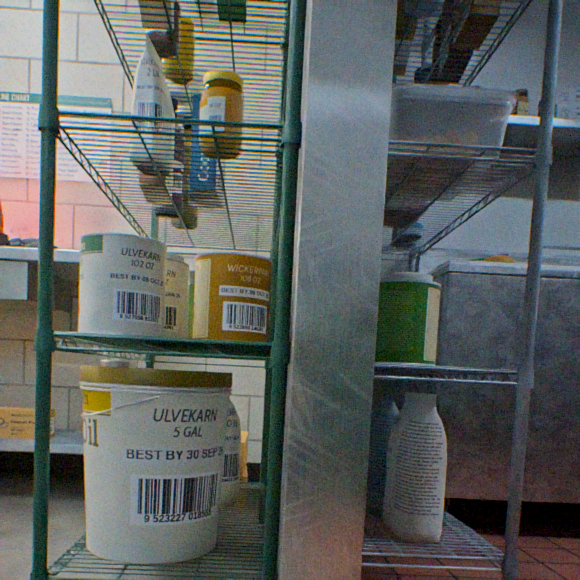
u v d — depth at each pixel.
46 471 0.972
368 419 0.931
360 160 0.900
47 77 0.919
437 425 1.233
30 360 2.587
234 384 2.619
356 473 0.937
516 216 2.594
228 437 1.533
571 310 1.825
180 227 1.654
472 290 1.813
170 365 2.605
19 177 2.523
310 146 0.897
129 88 2.510
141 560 1.063
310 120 0.894
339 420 0.930
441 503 1.253
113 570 1.425
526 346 1.155
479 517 2.200
